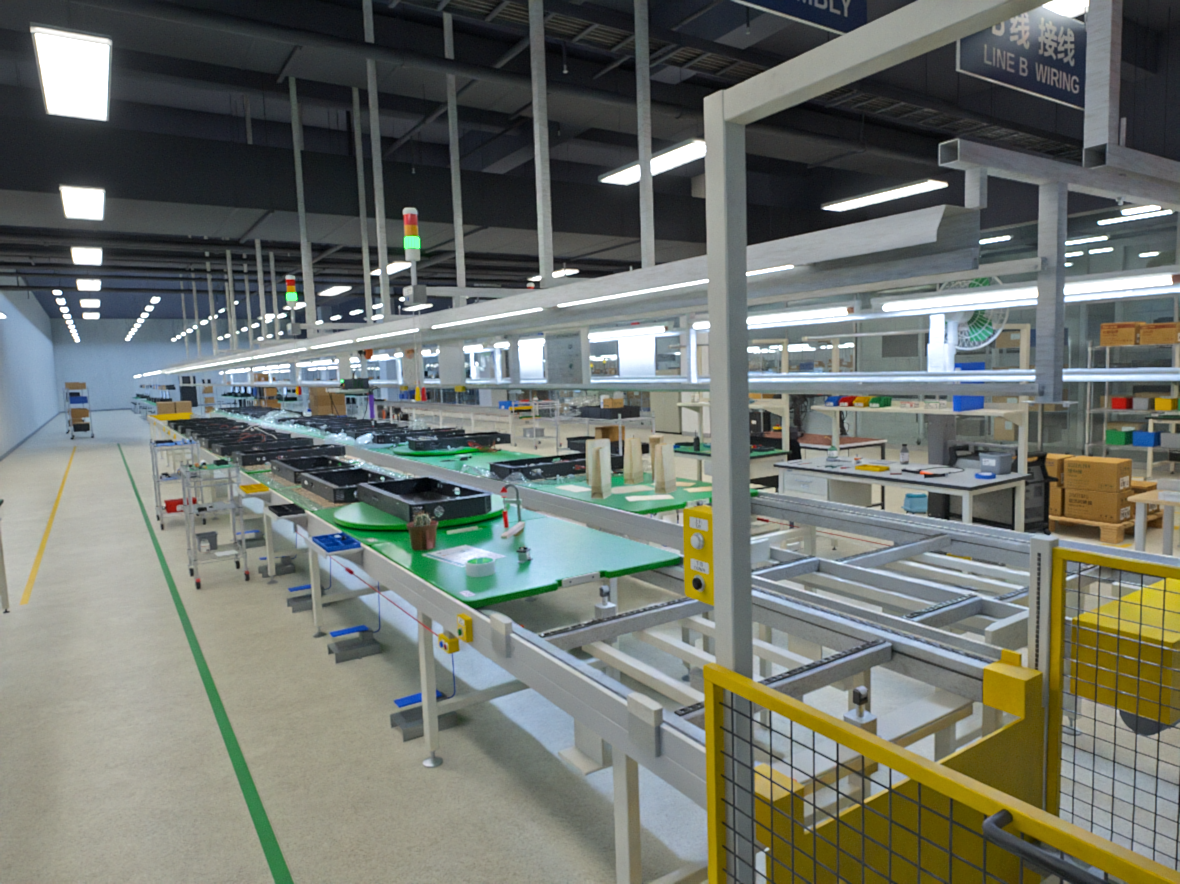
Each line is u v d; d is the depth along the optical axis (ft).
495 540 11.454
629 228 33.857
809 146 32.766
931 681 6.890
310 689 12.660
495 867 7.961
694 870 6.615
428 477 15.239
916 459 37.907
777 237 38.895
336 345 17.628
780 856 4.678
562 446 50.264
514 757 10.203
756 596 8.683
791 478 19.038
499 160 37.441
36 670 13.945
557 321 9.076
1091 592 16.246
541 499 15.955
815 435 25.234
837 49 3.455
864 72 3.464
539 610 16.365
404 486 15.196
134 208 24.769
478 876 7.829
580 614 16.003
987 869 6.037
